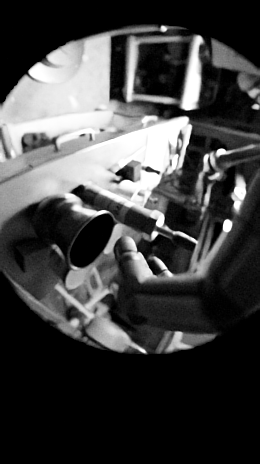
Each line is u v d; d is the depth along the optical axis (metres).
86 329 0.712
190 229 16.501
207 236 1.765
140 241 4.491
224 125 2.929
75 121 0.959
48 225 0.244
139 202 0.541
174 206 8.362
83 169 0.358
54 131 0.855
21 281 0.285
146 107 2.096
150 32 1.482
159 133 0.676
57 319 0.944
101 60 1.153
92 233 0.318
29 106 0.837
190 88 1.022
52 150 0.387
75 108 1.149
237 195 0.899
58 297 1.784
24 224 0.264
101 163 0.408
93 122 1.099
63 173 0.310
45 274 0.352
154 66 1.316
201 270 1.396
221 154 0.506
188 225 16.285
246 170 2.000
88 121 1.055
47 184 0.284
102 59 1.157
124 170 0.515
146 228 0.286
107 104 1.437
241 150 0.499
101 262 2.608
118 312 4.320
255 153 0.489
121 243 0.081
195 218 15.181
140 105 1.947
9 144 0.615
